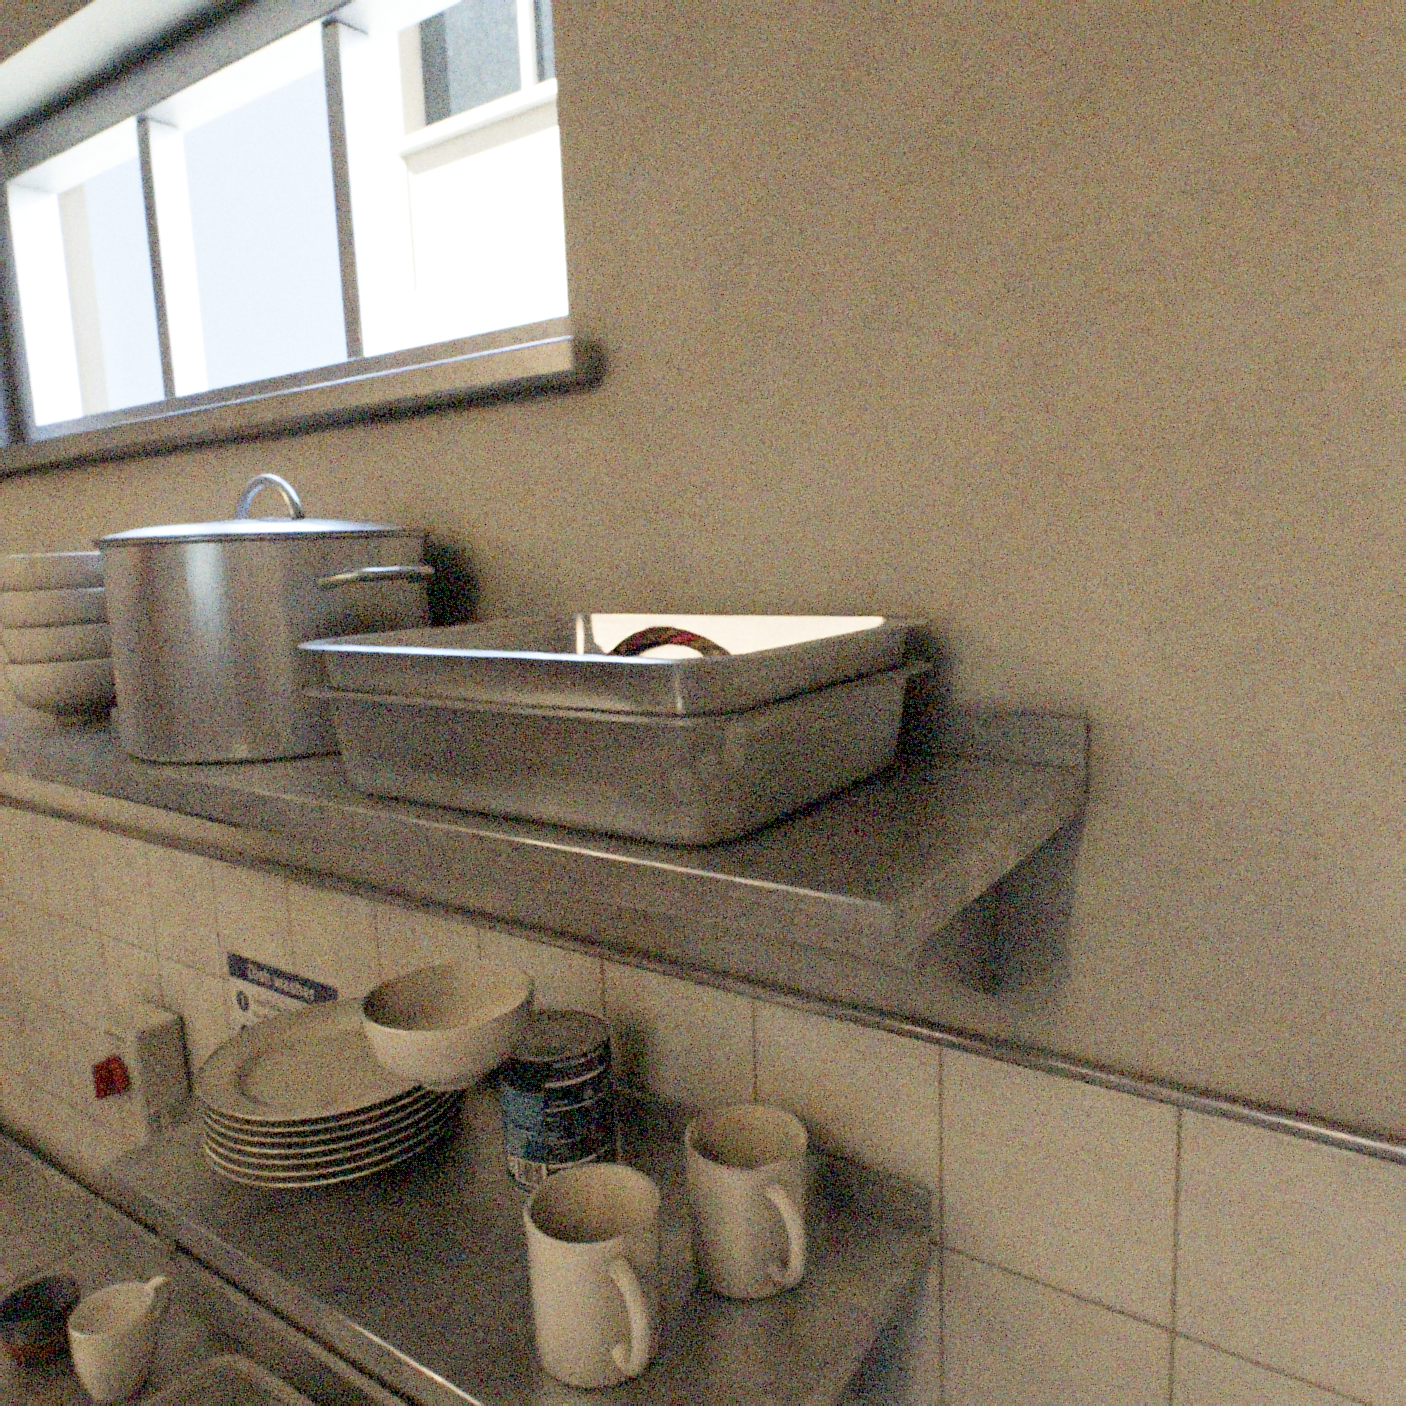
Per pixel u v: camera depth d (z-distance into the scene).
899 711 0.631
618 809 0.505
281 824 0.643
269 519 0.800
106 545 0.745
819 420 0.705
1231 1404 0.629
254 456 1.078
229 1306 1.290
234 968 1.224
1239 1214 0.611
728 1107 0.729
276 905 1.156
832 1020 0.756
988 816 0.530
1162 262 0.573
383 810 0.590
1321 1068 0.583
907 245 0.653
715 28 0.709
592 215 0.790
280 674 0.740
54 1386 1.235
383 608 0.786
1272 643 0.568
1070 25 0.583
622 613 0.795
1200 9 0.547
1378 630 0.539
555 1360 0.607
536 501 0.862
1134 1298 0.655
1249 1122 0.598
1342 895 0.565
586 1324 0.596
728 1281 0.670
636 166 0.761
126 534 0.739
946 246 0.640
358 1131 0.801
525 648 0.777
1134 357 0.588
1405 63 0.501
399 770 0.596
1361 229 0.520
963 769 0.638
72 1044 1.517
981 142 0.619
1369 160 0.515
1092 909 0.644
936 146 0.635
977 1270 0.716
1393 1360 0.575
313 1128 0.792
